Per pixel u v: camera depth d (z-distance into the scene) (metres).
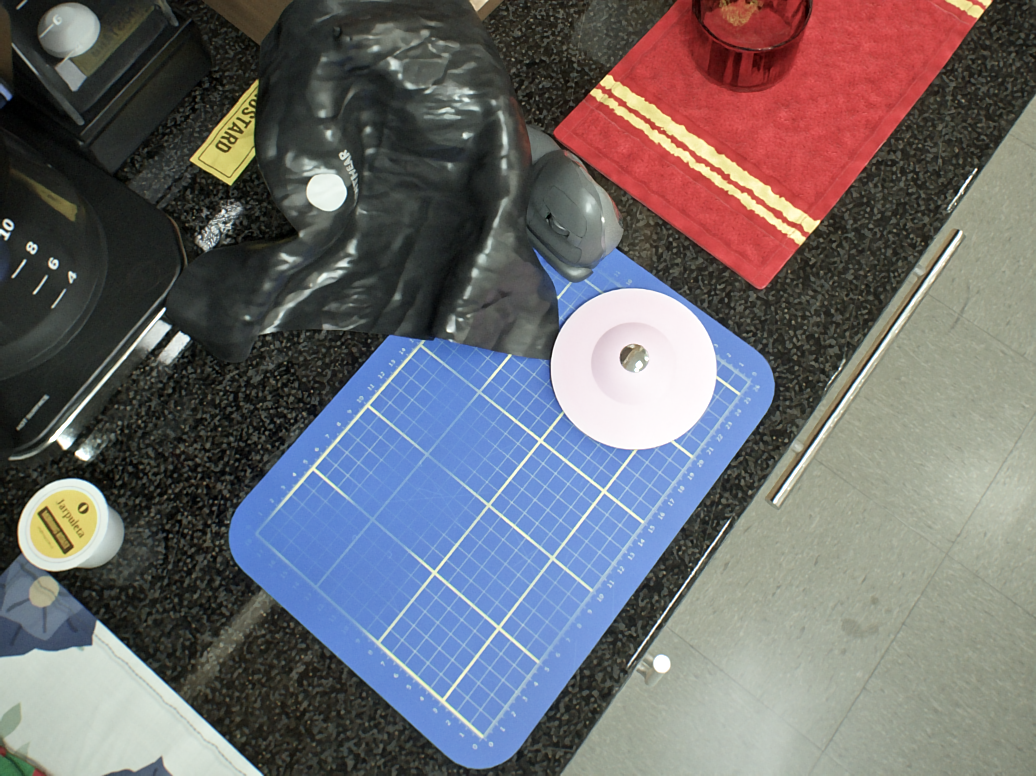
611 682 0.672
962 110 0.814
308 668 0.678
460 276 0.712
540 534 0.703
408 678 0.672
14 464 0.714
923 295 0.835
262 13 0.777
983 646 1.531
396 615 0.686
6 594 0.697
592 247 0.736
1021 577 1.564
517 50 0.841
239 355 0.731
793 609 1.554
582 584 0.691
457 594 0.690
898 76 0.821
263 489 0.717
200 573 0.701
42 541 0.665
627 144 0.804
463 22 0.741
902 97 0.815
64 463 0.728
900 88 0.817
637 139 0.806
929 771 1.474
